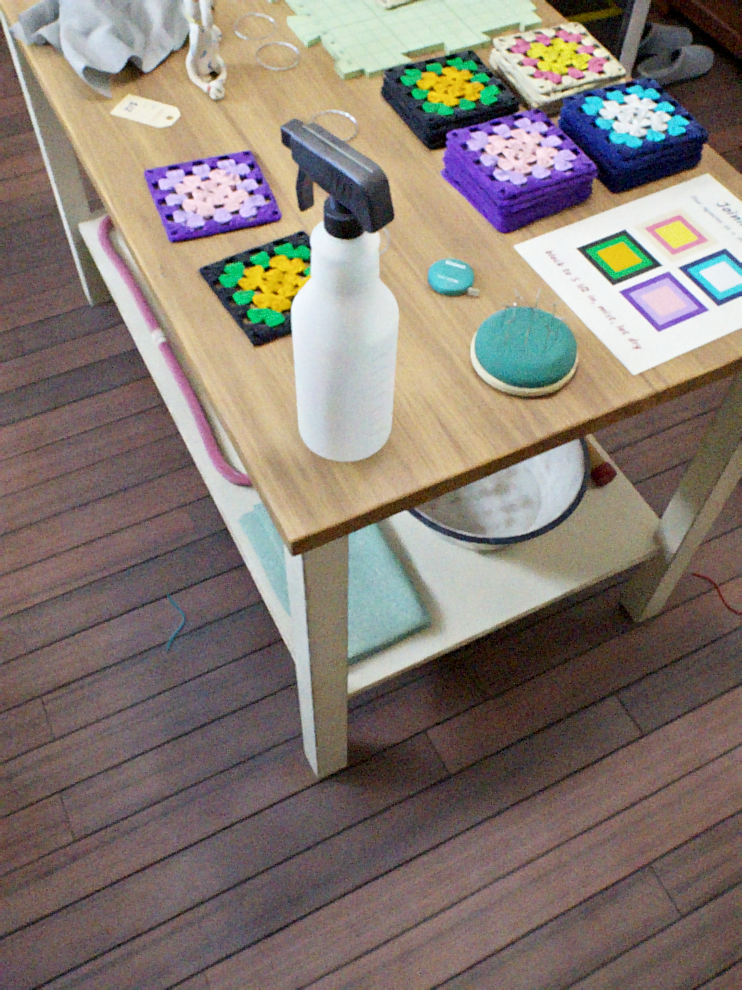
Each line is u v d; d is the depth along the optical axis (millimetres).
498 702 1544
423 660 1350
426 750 1496
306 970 1314
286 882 1379
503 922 1355
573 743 1509
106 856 1393
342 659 1138
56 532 1708
